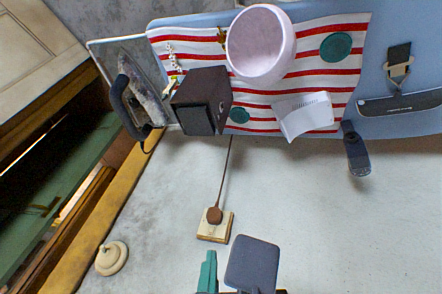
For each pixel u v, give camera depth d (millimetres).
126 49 588
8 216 1485
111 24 1475
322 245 537
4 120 1203
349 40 431
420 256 491
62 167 1705
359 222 557
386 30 413
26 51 1350
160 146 881
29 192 1583
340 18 414
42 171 1723
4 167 1860
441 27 394
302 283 493
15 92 1262
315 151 729
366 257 505
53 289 566
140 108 659
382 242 520
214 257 245
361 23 412
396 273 478
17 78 1286
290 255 535
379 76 474
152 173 793
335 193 620
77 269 588
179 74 590
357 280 480
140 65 615
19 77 1293
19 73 1302
